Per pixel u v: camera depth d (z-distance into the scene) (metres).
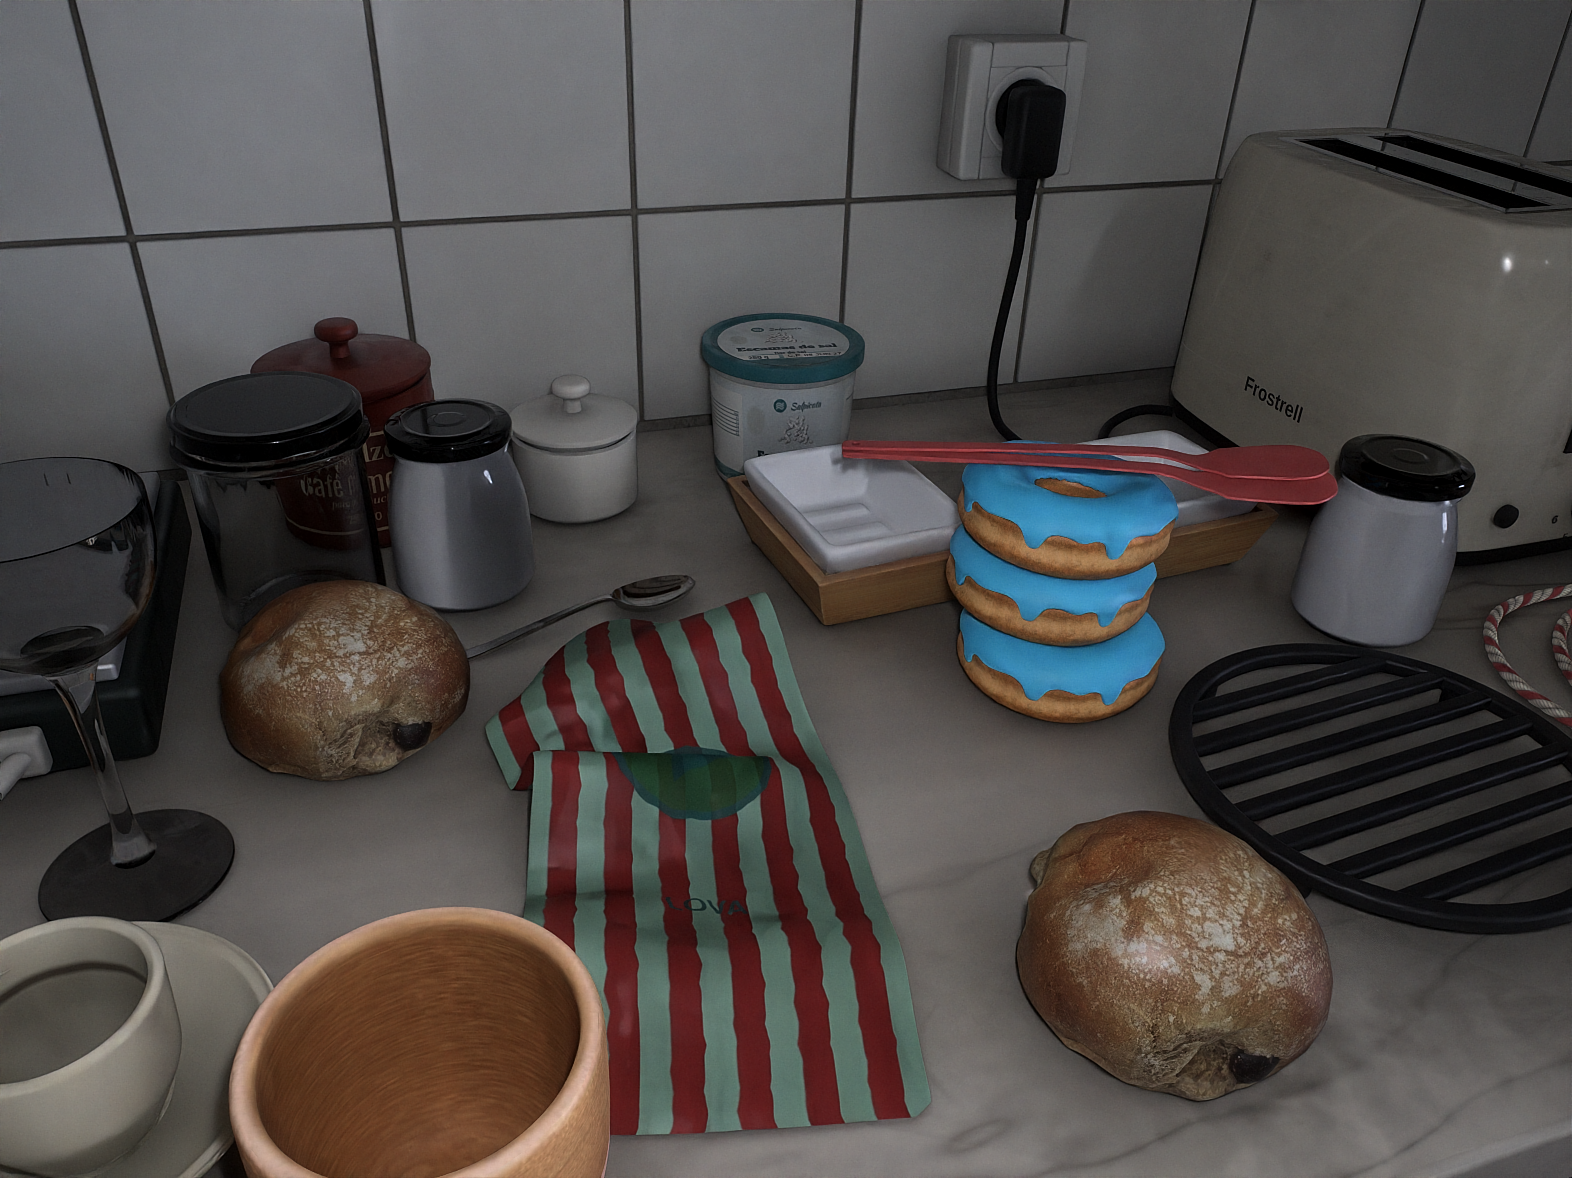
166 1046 0.348
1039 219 0.843
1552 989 0.438
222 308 0.704
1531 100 0.924
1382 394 0.673
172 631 0.574
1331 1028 0.420
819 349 0.726
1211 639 0.626
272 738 0.493
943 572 0.622
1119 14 0.786
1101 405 0.884
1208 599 0.659
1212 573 0.683
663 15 0.700
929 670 0.594
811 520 0.670
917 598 0.631
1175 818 0.422
